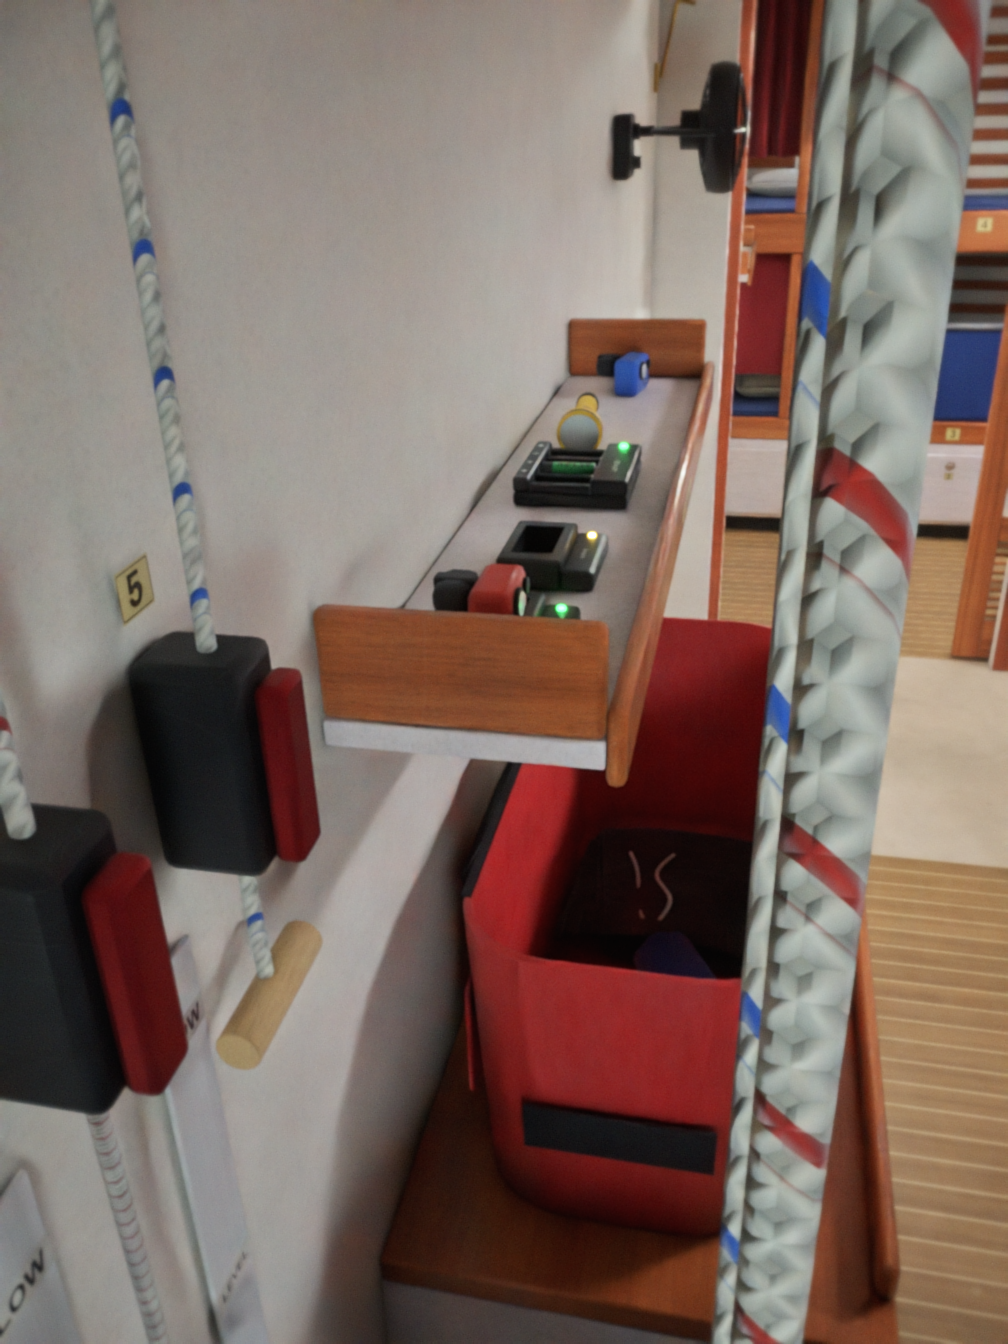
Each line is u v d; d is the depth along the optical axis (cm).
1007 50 471.8
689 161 227.1
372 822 79.6
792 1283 12.3
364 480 72.9
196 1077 54.2
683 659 128.5
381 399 75.0
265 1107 64.2
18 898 33.8
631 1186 87.1
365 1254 85.5
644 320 139.5
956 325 440.0
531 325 120.9
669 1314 83.8
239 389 54.6
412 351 80.9
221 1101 57.2
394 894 86.1
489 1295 87.3
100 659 44.5
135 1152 50.0
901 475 8.3
